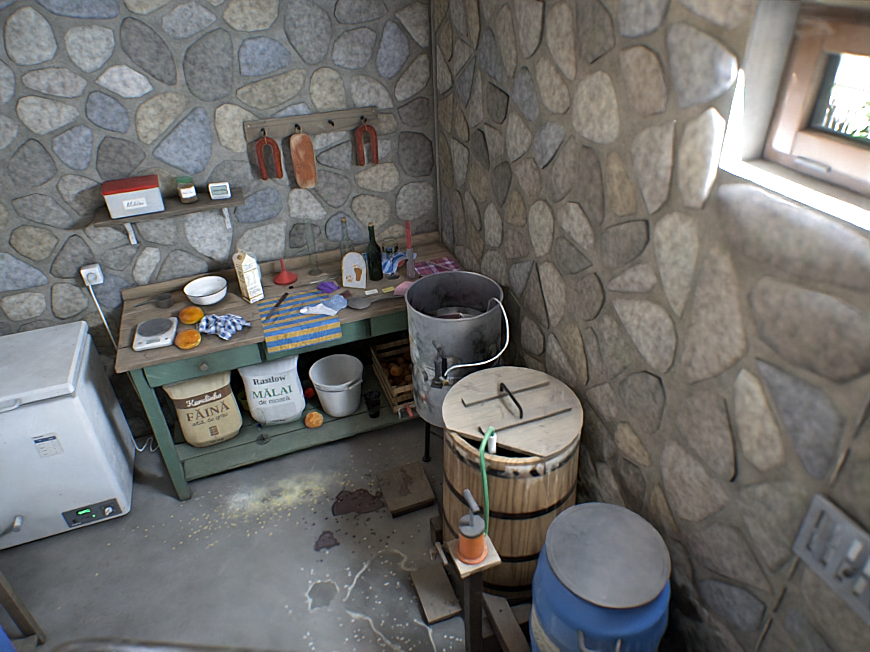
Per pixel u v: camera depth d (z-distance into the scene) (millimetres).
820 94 1282
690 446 1747
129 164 2736
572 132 1974
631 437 2019
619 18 1624
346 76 2889
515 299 2685
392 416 3330
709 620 1834
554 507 2124
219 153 2856
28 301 2871
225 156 2873
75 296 2936
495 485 2031
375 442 3361
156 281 3048
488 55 2409
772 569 1533
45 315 2939
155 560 2759
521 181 2380
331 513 2956
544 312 2434
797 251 1260
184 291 2895
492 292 2652
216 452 3134
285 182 3027
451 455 2130
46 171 2631
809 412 1318
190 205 2764
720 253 1468
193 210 2739
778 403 1394
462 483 2122
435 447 3315
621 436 2075
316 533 2859
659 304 1739
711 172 1436
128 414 3362
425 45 2942
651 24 1517
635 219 1760
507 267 2705
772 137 1404
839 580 1333
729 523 1658
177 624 2498
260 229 3104
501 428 2057
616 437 2108
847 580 1301
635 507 2101
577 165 1988
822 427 1295
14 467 2609
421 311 2736
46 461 2649
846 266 1166
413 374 2679
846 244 1158
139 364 2559
